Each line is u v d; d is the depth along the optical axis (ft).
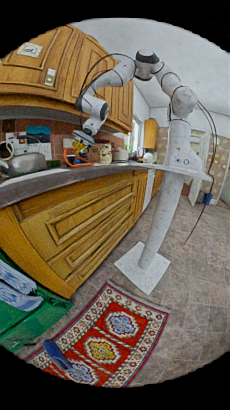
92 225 1.578
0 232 0.414
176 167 1.105
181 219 5.087
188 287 1.745
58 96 0.916
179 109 0.799
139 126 7.062
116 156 4.133
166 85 0.678
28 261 0.664
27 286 0.449
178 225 4.573
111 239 2.430
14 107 0.623
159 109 6.651
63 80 0.754
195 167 0.992
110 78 0.735
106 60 0.918
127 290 1.947
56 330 0.678
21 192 0.519
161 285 1.997
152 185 5.803
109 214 1.989
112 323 1.121
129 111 2.888
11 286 0.343
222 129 4.124
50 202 0.959
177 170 0.902
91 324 1.045
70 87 0.958
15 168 0.839
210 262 2.288
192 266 2.366
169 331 0.775
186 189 11.794
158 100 5.425
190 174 0.806
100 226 1.806
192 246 3.187
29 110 0.976
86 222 1.420
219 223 4.434
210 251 2.741
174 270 2.379
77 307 1.386
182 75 1.850
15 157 0.791
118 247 3.373
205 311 0.892
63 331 0.713
